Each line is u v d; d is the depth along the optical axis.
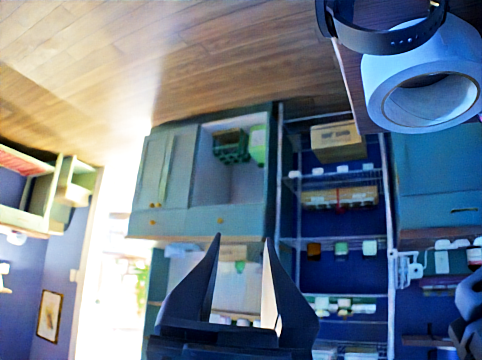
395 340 1.541
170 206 1.924
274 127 1.901
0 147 2.353
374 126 0.360
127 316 8.737
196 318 0.143
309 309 0.154
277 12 1.232
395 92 0.278
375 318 1.637
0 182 2.861
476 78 0.192
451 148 1.248
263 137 1.927
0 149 2.387
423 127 0.266
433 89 0.266
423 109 0.268
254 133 1.962
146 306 2.090
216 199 2.144
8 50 1.478
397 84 0.214
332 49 1.411
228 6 1.222
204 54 1.532
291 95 1.821
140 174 2.149
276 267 0.184
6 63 1.586
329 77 1.620
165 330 0.142
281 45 1.428
